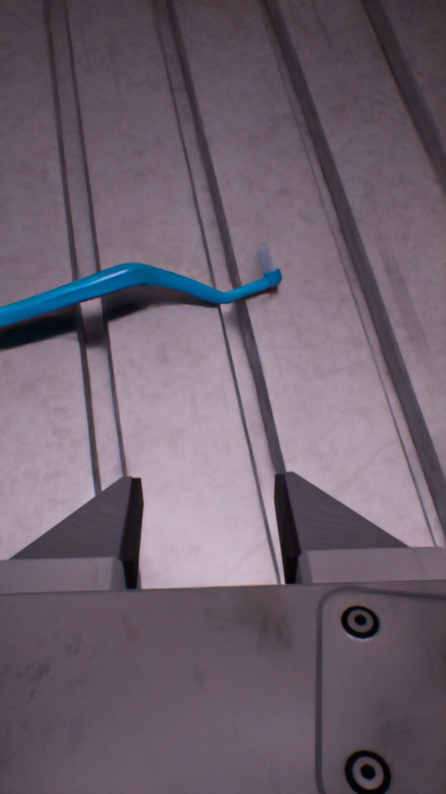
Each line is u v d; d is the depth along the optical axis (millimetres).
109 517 140
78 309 248
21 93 296
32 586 119
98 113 293
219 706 88
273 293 254
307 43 321
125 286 232
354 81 310
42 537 134
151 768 82
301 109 317
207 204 288
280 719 87
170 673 92
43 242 260
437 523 229
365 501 218
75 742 85
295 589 103
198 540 210
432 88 310
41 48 310
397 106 304
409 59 319
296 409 232
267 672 92
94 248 261
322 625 98
